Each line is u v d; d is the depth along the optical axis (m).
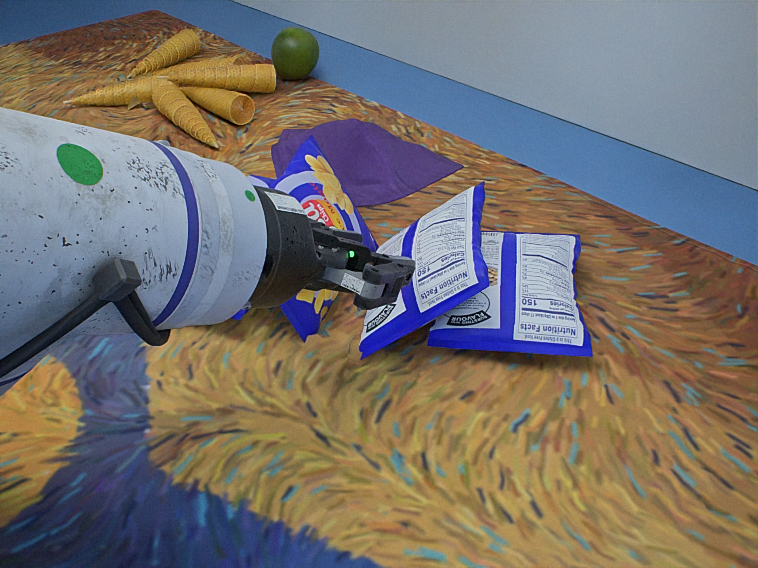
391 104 1.002
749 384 0.555
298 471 0.498
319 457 0.508
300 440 0.520
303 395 0.556
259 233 0.386
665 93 0.827
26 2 1.456
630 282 0.663
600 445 0.511
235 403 0.551
